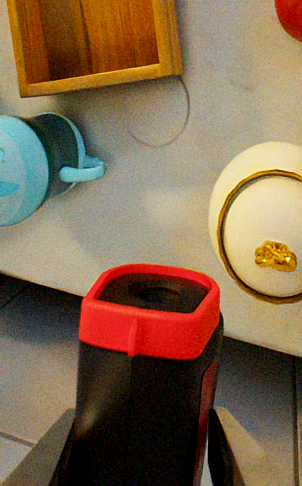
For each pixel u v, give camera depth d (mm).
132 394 111
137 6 404
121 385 112
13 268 472
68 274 458
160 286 144
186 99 415
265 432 436
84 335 115
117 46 412
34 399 433
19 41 387
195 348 112
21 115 454
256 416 455
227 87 406
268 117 400
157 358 111
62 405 431
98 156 439
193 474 116
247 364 532
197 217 423
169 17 375
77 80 378
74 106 440
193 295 133
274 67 395
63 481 107
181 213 426
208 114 412
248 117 404
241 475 104
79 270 455
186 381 111
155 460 110
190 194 422
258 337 420
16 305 577
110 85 406
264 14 393
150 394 110
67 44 422
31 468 103
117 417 111
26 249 466
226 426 130
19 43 387
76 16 418
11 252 471
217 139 412
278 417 458
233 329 425
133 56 409
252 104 402
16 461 368
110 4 409
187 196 423
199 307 119
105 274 138
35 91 388
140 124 427
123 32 409
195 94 413
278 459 408
